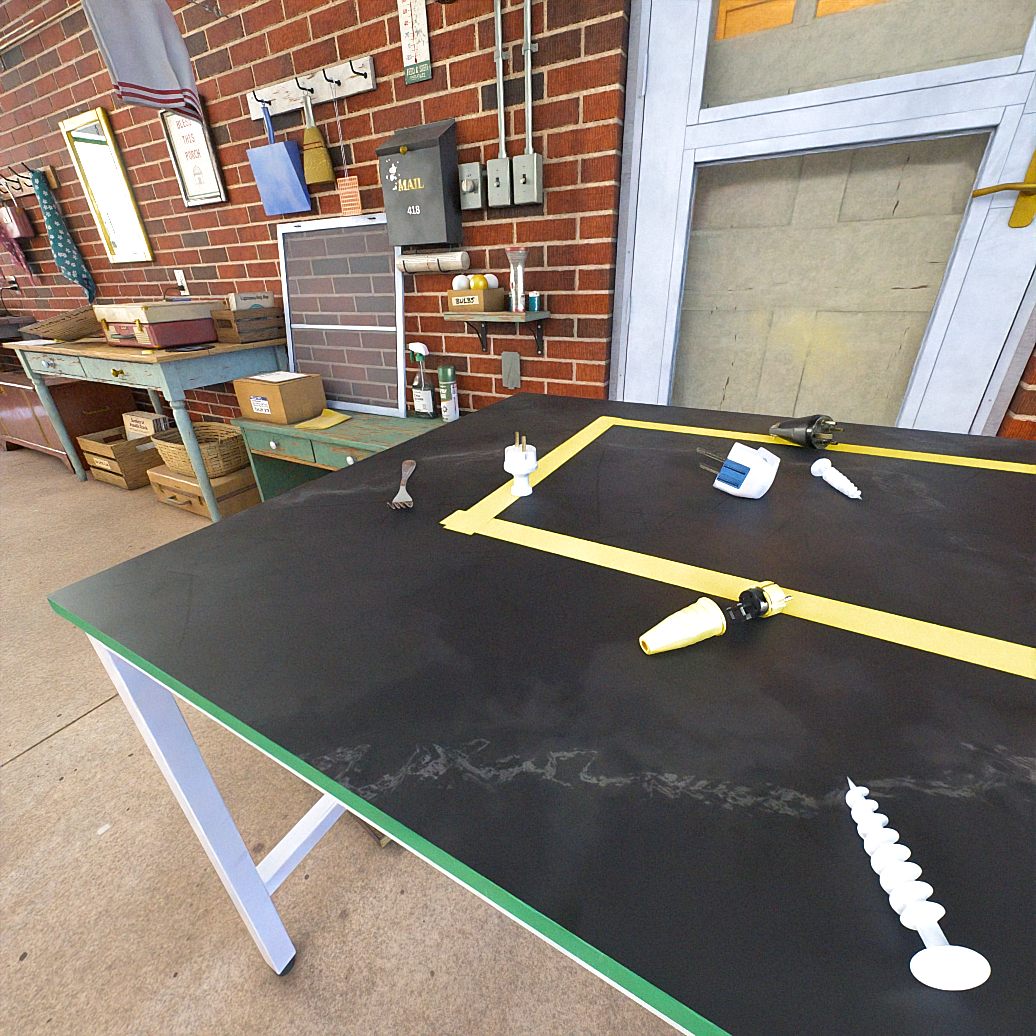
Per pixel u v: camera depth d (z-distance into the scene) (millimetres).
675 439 781
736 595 408
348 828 961
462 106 1467
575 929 205
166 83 1544
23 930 825
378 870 891
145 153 2210
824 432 702
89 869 908
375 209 1757
